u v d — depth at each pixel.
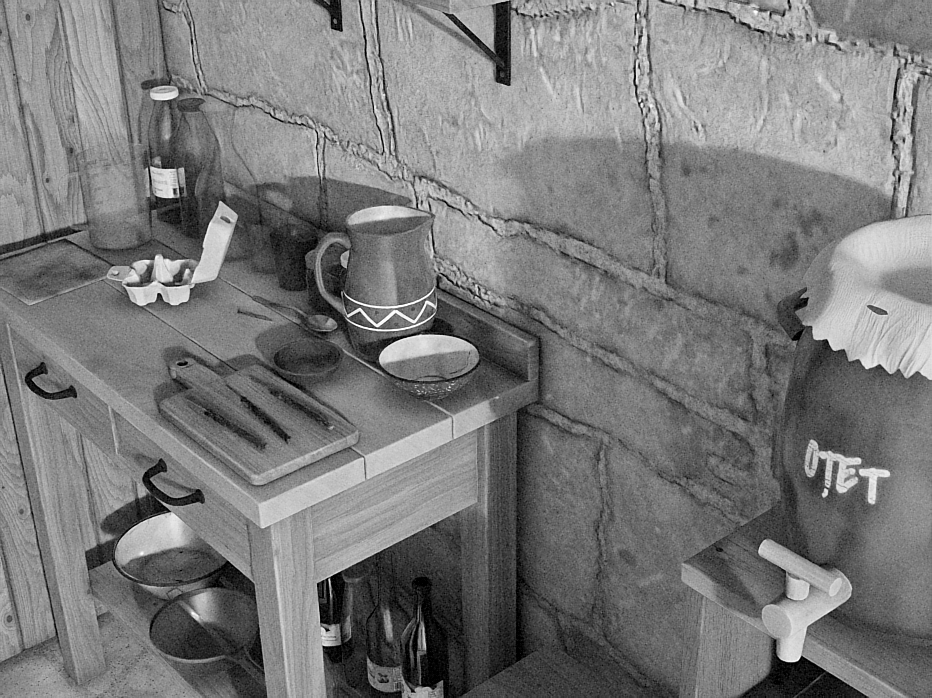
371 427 1.719
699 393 1.613
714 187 1.485
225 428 1.693
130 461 1.951
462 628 2.226
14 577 2.557
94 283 2.118
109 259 2.198
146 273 2.104
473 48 1.727
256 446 1.654
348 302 1.837
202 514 1.804
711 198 1.494
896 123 1.284
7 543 2.520
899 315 0.984
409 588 2.321
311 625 1.747
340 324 1.976
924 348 0.968
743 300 1.508
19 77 2.219
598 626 1.925
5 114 2.224
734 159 1.451
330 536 1.738
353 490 1.736
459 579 2.182
